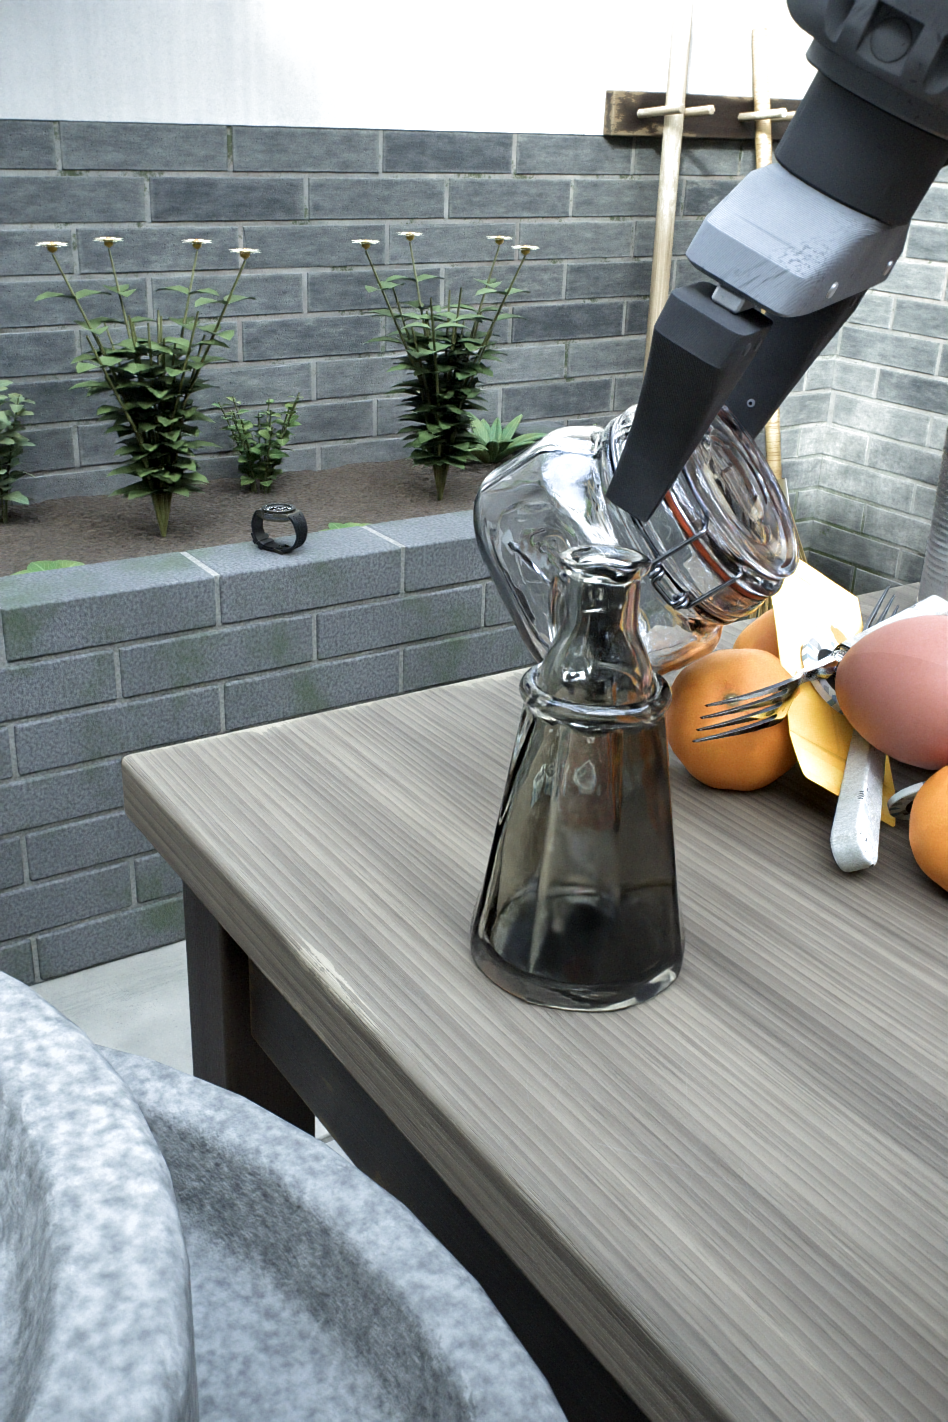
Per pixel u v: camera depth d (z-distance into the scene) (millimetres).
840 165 434
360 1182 393
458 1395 334
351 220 2113
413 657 1777
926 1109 393
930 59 394
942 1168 371
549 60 2201
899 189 437
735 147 2468
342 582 1677
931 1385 307
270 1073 617
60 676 1517
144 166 1912
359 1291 372
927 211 2544
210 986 600
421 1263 366
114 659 1550
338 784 569
